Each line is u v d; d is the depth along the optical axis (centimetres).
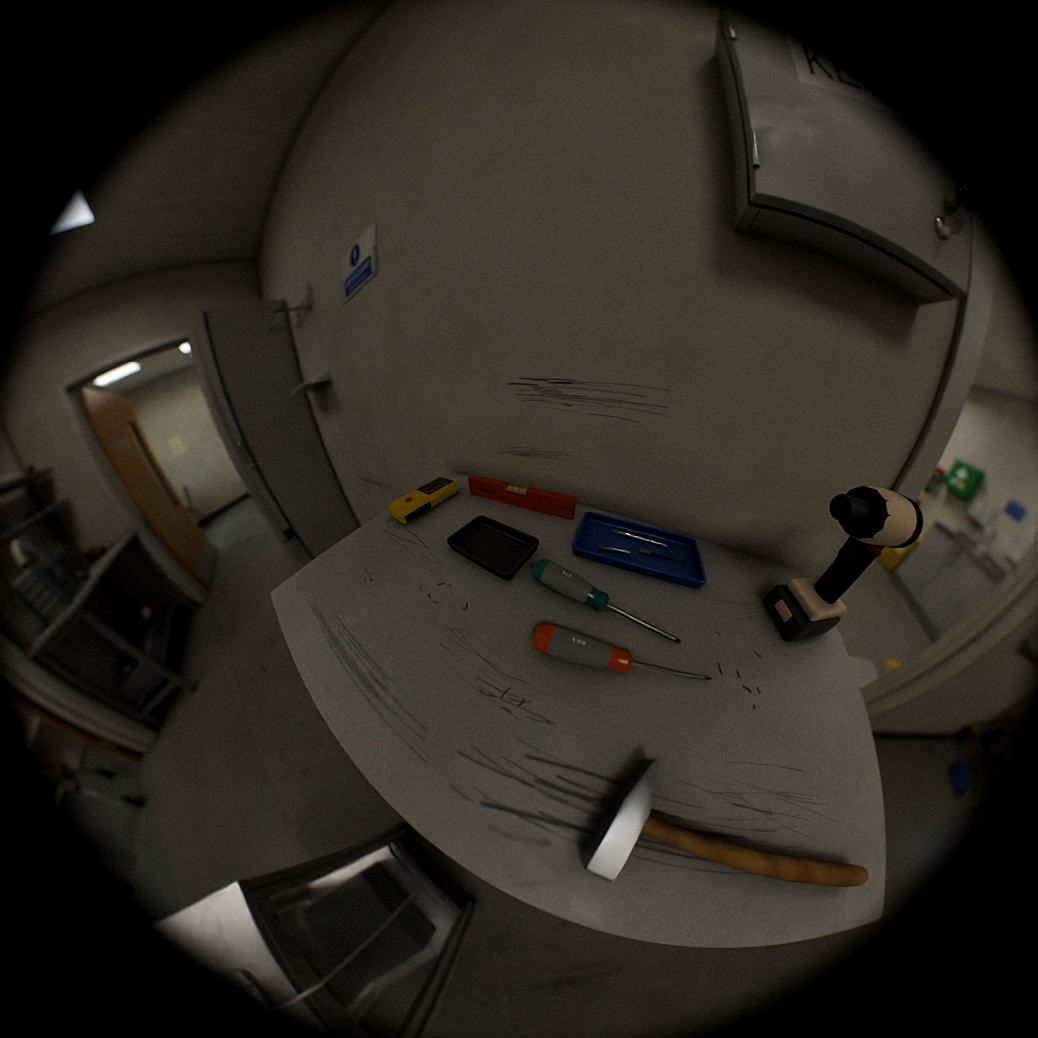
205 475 172.6
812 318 9.3
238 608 89.6
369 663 17.9
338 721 12.5
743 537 29.1
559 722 14.6
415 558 31.1
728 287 13.7
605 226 15.7
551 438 39.5
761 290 11.6
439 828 7.4
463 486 49.8
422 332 38.5
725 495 28.1
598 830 7.0
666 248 14.5
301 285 45.2
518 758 12.3
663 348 22.7
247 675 58.9
